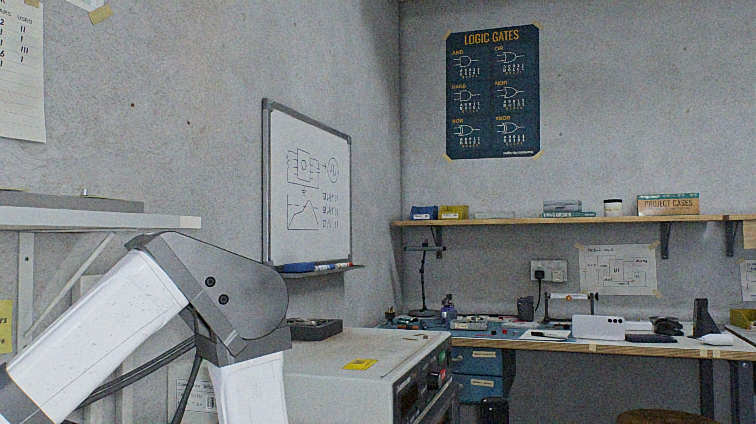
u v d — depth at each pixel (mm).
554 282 2448
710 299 2255
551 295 2278
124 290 429
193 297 437
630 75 2385
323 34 1850
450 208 2570
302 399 814
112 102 976
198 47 1212
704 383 2180
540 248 2473
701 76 2299
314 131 1736
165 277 440
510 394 2487
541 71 2503
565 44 2475
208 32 1247
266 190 1447
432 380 962
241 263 460
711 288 2256
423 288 2518
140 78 1043
